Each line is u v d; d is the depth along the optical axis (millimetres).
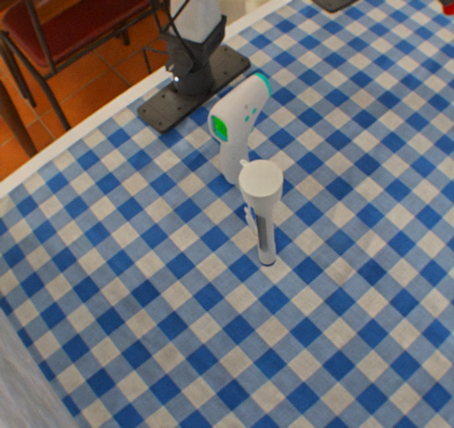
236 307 721
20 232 807
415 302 700
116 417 661
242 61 920
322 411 644
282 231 769
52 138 1880
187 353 696
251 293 729
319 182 803
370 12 976
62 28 1462
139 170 841
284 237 765
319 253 748
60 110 1473
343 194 789
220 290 735
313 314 707
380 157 815
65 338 719
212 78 887
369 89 881
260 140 848
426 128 834
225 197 804
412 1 987
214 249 765
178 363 691
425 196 776
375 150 822
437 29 944
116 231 793
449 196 772
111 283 753
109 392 678
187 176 828
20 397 501
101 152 865
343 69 907
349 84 890
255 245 763
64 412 638
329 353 680
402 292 709
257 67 924
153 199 813
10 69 1875
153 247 775
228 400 662
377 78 892
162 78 936
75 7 1505
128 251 775
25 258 784
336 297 715
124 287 749
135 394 674
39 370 689
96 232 795
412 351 669
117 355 702
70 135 893
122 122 891
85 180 842
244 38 963
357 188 792
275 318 709
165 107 885
